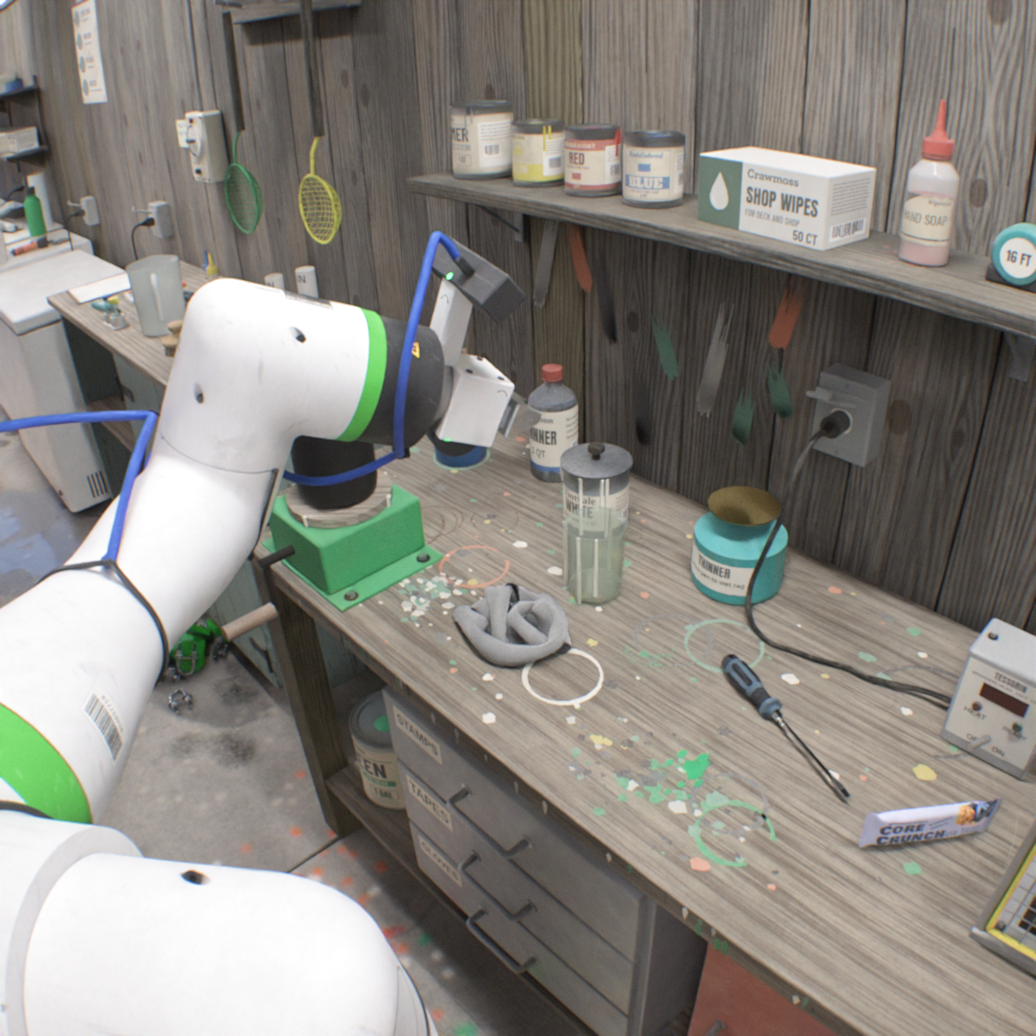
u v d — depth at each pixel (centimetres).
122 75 278.9
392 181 182.6
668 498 151.5
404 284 194.7
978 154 93.6
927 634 117.5
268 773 208.2
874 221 107.8
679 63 119.2
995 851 85.5
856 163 106.1
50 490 336.9
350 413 61.7
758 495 125.9
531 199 125.8
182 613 52.0
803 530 137.7
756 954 78.1
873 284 91.2
